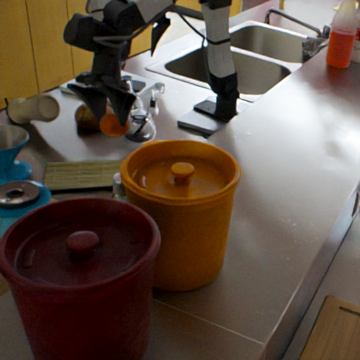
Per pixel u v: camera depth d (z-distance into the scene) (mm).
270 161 1107
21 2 2828
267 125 1247
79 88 1154
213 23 1315
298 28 2483
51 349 553
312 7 2872
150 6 1168
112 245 588
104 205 621
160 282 739
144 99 1571
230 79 1435
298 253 869
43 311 514
